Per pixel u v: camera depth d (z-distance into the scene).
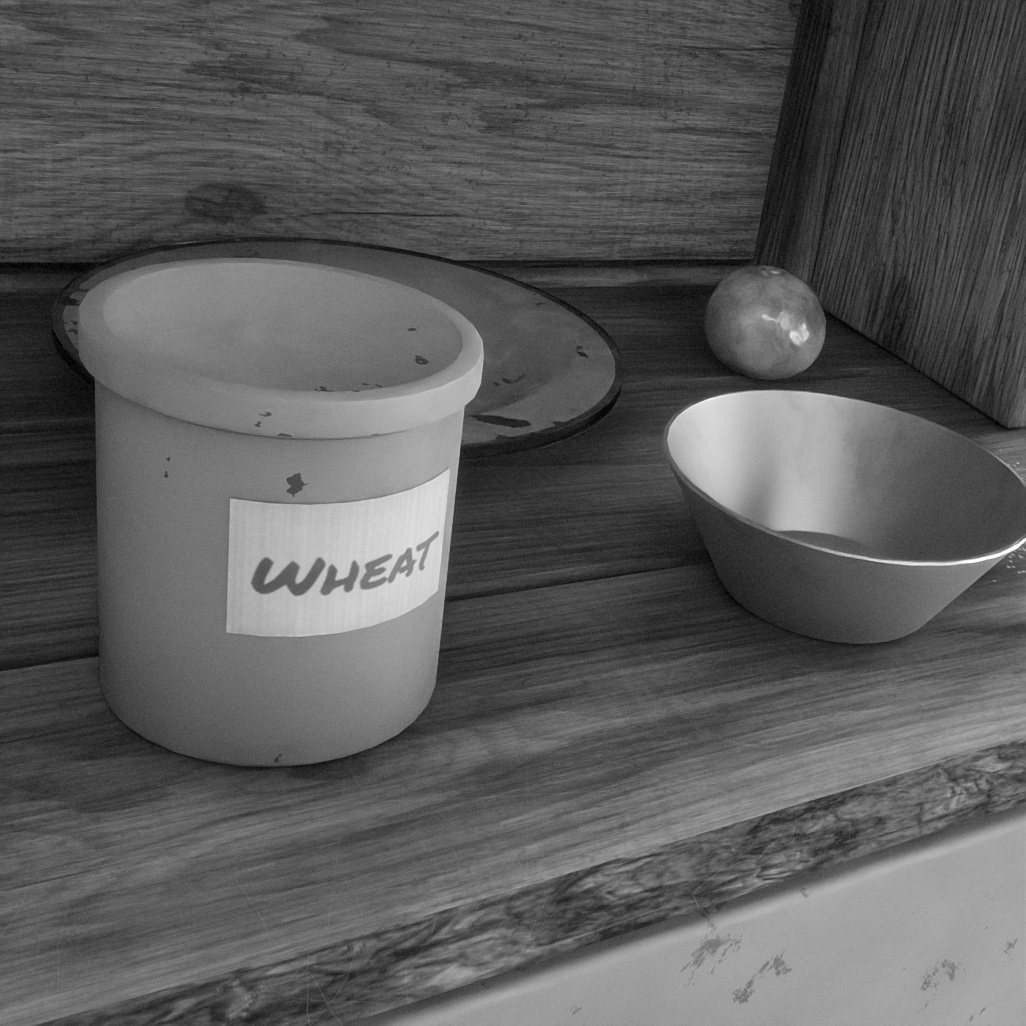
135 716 0.419
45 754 0.410
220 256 0.688
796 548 0.504
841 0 0.815
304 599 0.399
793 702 0.513
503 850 0.415
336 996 0.381
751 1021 0.496
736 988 0.481
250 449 0.376
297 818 0.409
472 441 0.574
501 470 0.619
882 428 0.624
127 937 0.359
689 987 0.465
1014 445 0.768
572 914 0.423
